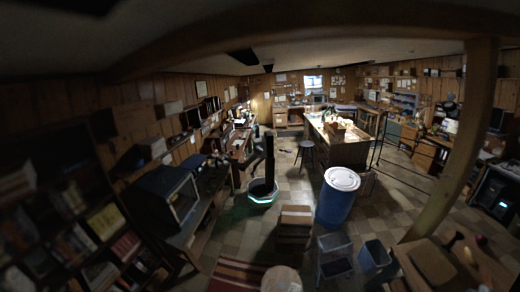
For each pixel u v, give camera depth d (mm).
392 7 222
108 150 872
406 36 291
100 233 457
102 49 495
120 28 389
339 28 354
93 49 456
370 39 721
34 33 172
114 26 360
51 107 488
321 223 1179
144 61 655
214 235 1380
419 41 512
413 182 936
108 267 398
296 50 1286
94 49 460
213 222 1431
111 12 215
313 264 747
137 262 578
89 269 335
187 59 709
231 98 4331
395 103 2182
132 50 646
